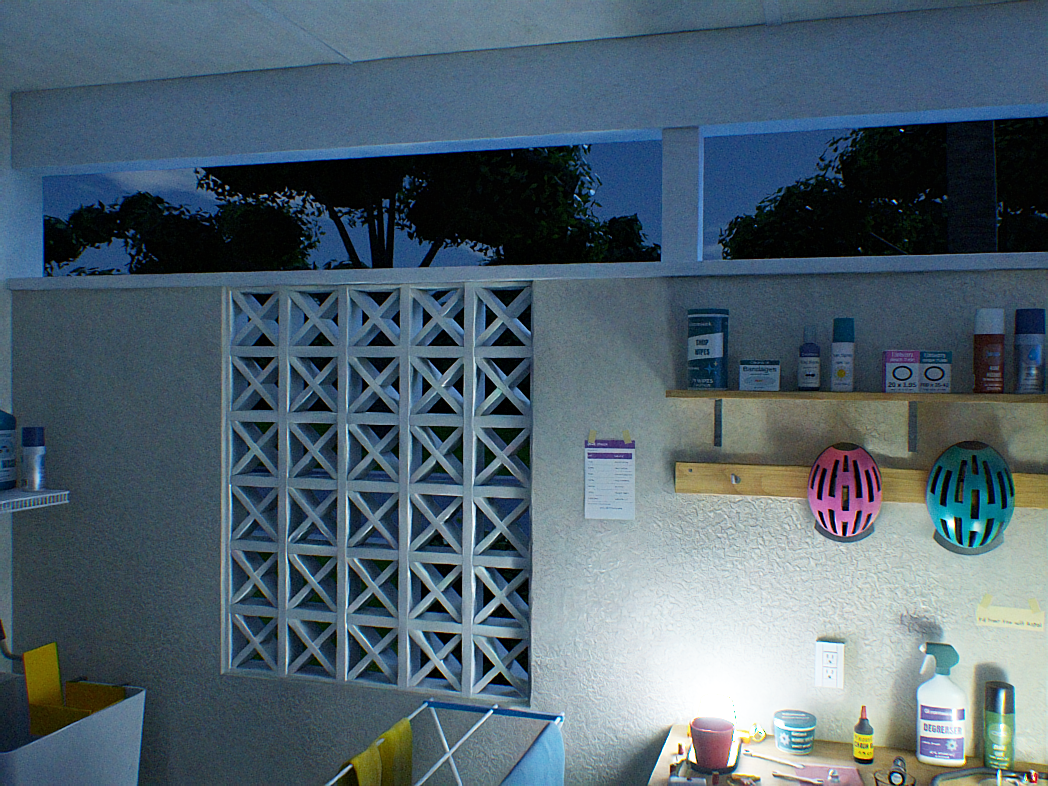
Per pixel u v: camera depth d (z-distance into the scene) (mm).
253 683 3032
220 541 3057
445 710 2853
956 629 2458
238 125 3015
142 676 3147
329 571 2996
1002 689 2347
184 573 3096
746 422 2596
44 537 3248
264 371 3035
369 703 2921
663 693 2671
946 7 2442
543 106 2739
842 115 2516
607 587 2710
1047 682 2401
